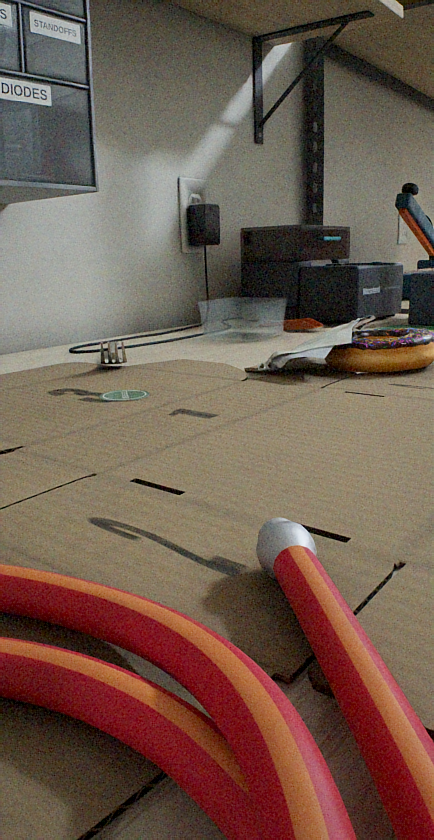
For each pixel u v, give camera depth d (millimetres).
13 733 140
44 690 141
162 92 892
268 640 173
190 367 601
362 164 1425
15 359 697
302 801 90
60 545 234
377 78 1400
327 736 141
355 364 539
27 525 253
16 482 302
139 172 881
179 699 132
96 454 342
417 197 1719
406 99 1577
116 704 132
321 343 535
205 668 129
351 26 980
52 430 392
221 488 286
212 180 1011
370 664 139
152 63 867
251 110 1065
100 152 821
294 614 185
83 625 168
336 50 1237
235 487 287
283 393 477
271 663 163
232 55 1003
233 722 113
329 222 1340
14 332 758
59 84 577
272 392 482
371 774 118
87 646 173
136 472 311
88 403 463
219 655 130
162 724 125
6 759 132
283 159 1165
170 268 962
